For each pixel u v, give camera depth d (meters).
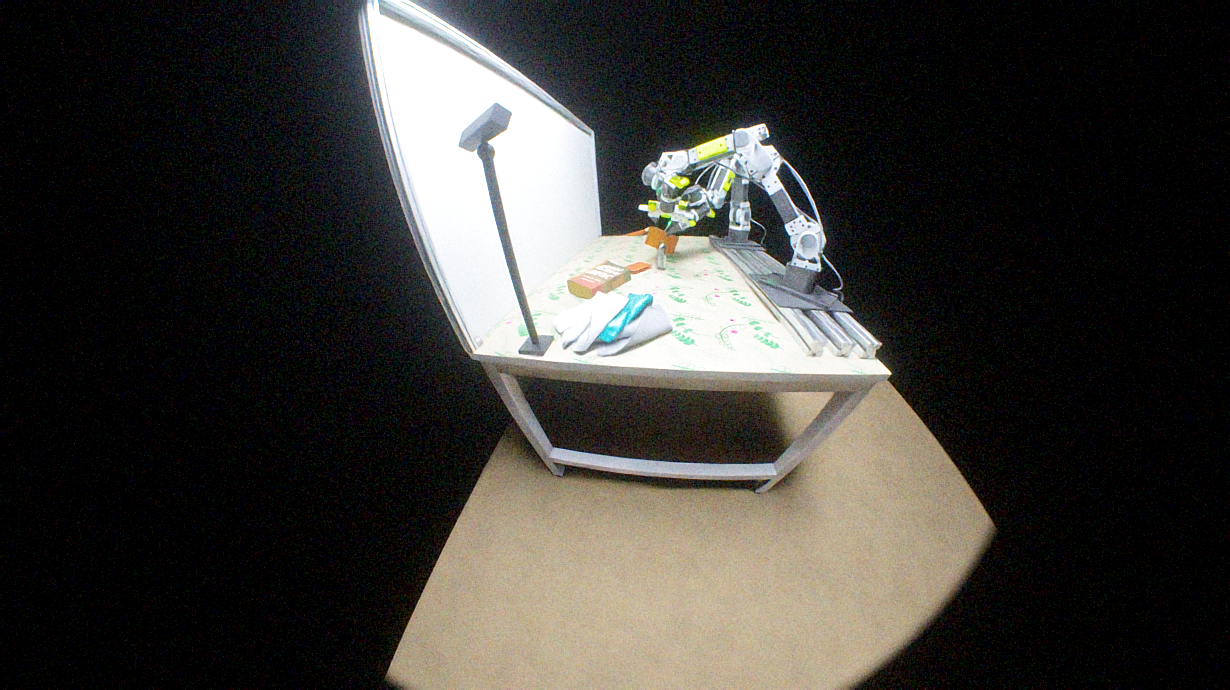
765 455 0.897
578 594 0.523
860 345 0.378
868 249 1.307
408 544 0.463
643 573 0.577
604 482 0.863
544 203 0.730
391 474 0.469
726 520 0.698
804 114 1.118
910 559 0.392
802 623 0.371
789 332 0.455
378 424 0.455
